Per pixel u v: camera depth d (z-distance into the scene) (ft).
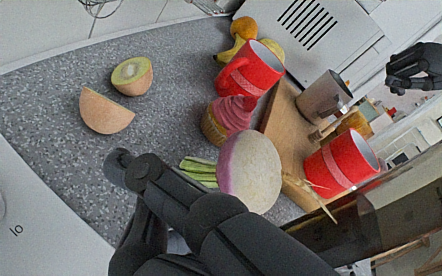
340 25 1.802
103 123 0.665
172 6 1.315
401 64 0.852
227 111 0.950
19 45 0.624
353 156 1.022
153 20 1.266
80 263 0.485
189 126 1.013
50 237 0.476
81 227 0.534
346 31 1.807
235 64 1.082
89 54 0.896
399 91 0.918
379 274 6.619
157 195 0.216
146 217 0.249
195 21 1.704
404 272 5.935
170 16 1.401
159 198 0.214
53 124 0.652
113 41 1.030
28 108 0.624
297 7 1.861
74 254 0.489
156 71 1.092
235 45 1.631
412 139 9.722
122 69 0.864
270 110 1.415
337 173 1.083
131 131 0.819
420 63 0.759
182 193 0.216
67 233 0.505
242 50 1.163
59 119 0.673
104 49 0.965
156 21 1.312
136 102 0.909
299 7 1.855
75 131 0.687
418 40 2.769
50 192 0.532
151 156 0.249
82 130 0.704
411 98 16.037
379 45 1.753
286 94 1.714
